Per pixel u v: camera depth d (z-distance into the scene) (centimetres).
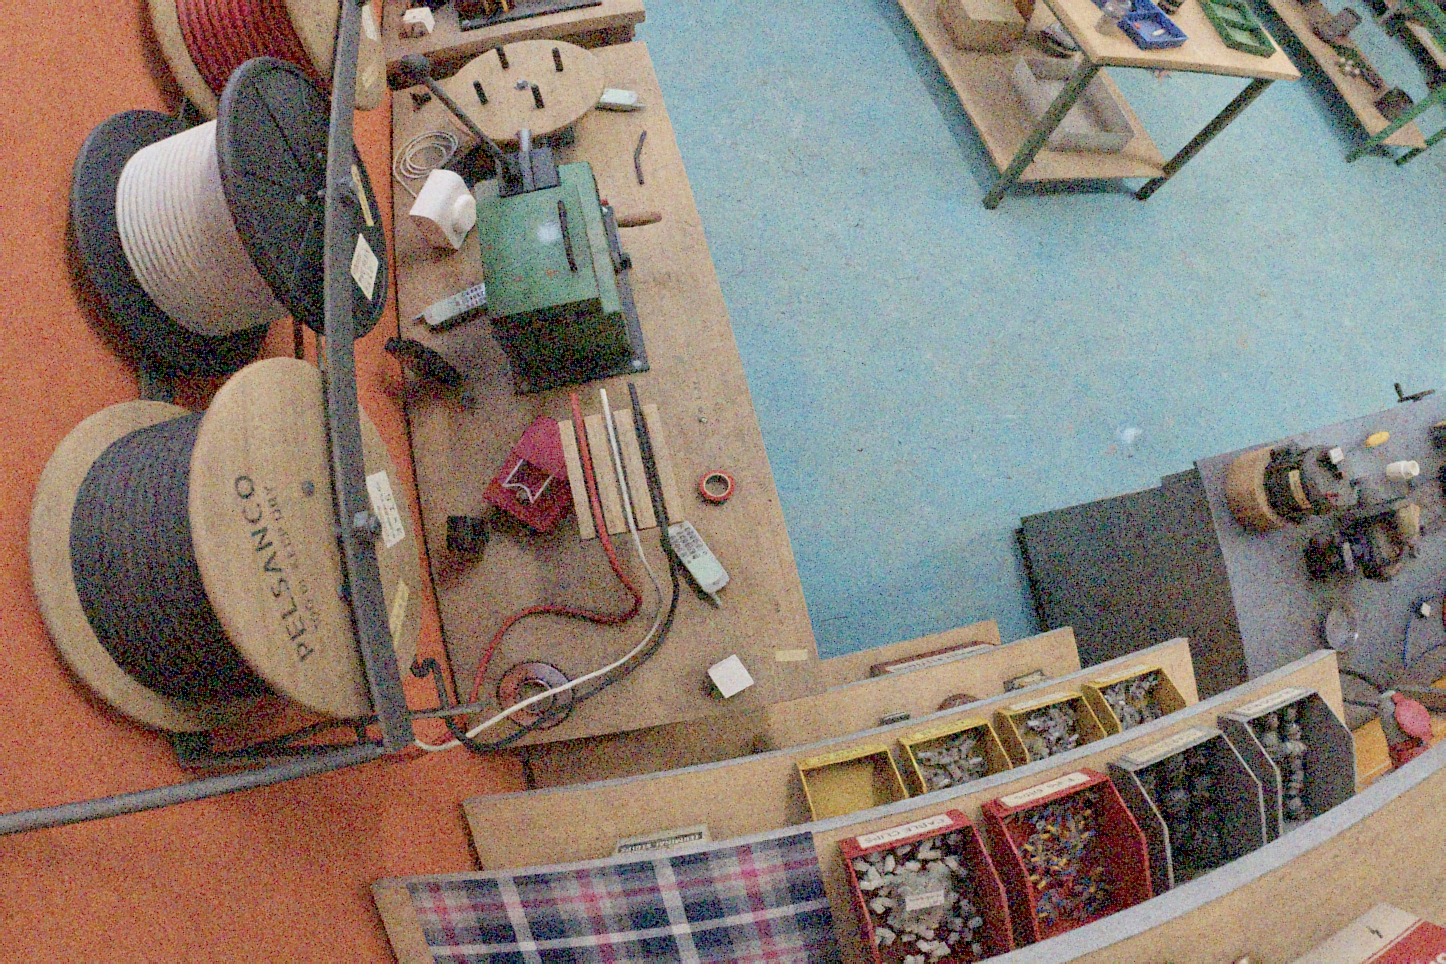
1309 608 95.6
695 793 85.5
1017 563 182.8
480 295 110.4
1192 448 189.9
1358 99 202.9
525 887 55.7
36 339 34.8
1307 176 215.9
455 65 125.7
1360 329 200.6
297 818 52.0
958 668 124.3
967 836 54.6
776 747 121.4
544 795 85.3
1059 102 148.5
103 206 38.0
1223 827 53.7
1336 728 51.6
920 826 54.9
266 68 40.5
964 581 181.8
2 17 27.8
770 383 193.2
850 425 190.8
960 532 184.6
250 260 43.7
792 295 198.9
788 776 86.0
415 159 119.4
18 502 31.8
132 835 32.8
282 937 42.4
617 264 99.3
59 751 29.7
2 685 27.1
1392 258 208.7
